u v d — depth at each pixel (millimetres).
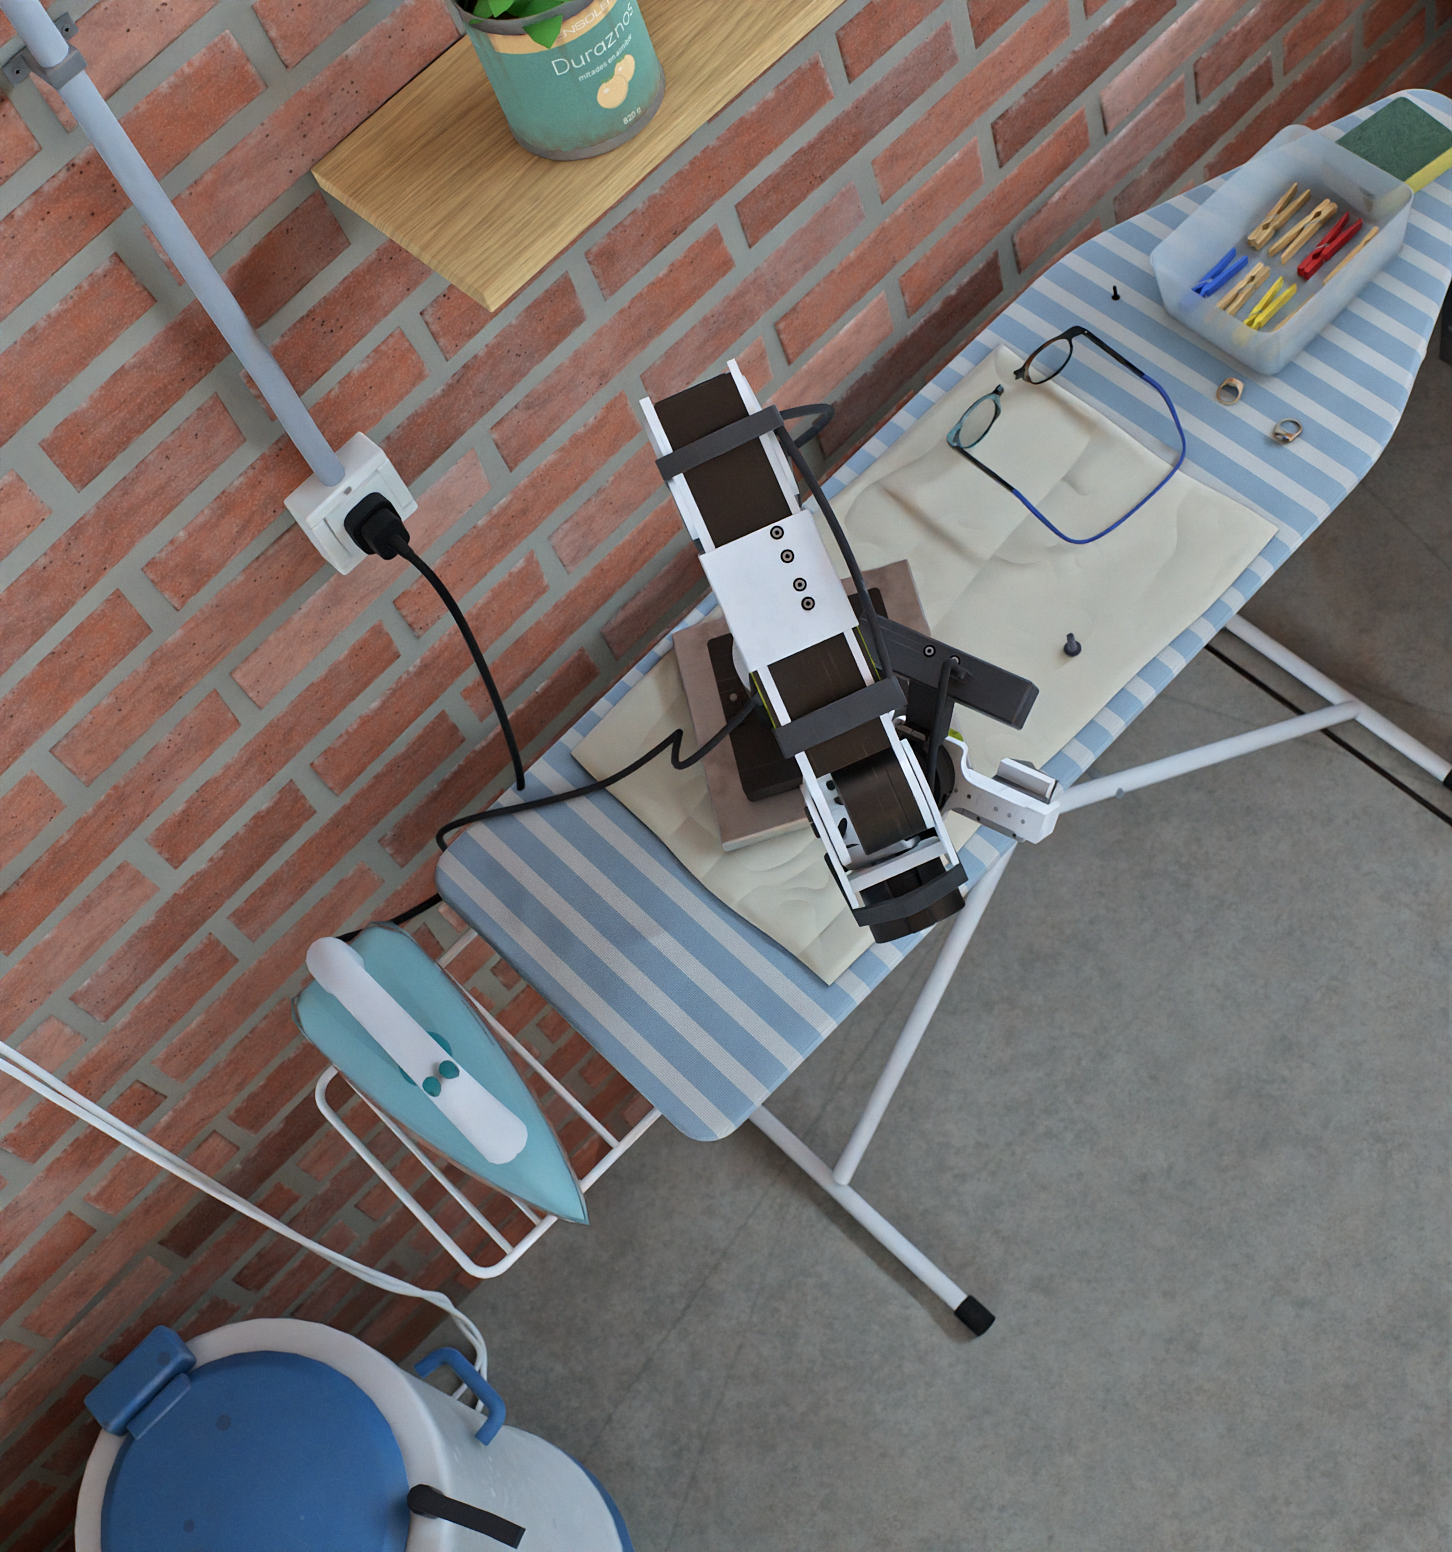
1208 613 1650
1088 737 1628
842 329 1847
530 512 1695
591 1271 2437
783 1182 2431
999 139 1833
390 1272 2291
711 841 1662
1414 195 1780
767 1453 2297
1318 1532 2123
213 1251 2013
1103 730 1628
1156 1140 2349
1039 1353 2276
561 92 1225
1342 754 2497
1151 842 2507
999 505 1737
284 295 1382
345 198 1318
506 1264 1575
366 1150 1643
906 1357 2308
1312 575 2611
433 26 1331
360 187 1311
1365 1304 2214
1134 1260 2296
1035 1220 2342
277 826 1706
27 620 1390
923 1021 2253
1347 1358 2194
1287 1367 2205
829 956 1596
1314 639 2572
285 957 1817
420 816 1834
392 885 1870
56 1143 1746
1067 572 1694
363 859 1817
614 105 1246
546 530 1727
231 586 1508
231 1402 1808
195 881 1673
